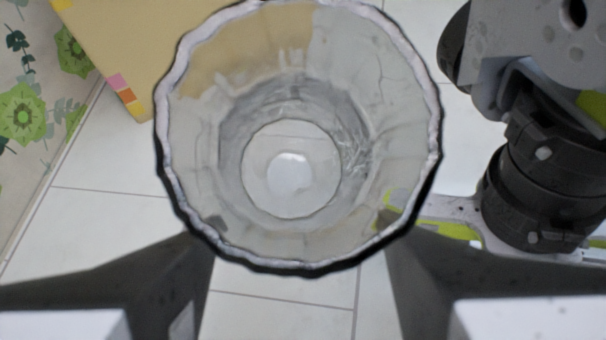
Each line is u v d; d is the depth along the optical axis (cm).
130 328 6.3
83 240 51.3
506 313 5.6
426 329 7.3
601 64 13.3
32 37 52.9
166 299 7.8
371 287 43.7
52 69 56.6
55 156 58.4
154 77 55.6
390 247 10.6
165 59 54.3
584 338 5.1
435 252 8.3
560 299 5.8
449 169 50.1
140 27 49.4
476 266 7.4
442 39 23.7
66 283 7.4
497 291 6.5
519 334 5.3
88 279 7.6
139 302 6.6
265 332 42.6
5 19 48.9
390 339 40.7
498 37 17.9
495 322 5.5
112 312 6.1
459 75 22.2
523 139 18.2
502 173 22.2
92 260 49.6
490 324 5.5
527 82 19.6
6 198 51.0
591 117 16.6
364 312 42.4
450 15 64.8
